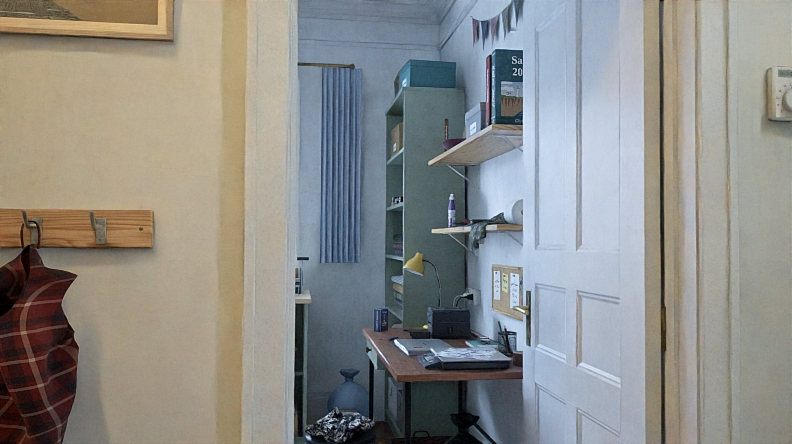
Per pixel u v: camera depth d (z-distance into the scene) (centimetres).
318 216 461.1
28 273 120.2
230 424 127.6
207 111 128.5
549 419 214.1
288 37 129.9
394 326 451.0
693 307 143.7
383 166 468.9
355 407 427.5
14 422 117.6
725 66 143.5
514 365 264.5
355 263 464.0
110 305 124.9
